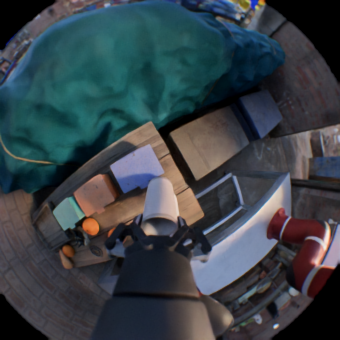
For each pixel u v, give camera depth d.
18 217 0.270
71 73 0.159
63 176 0.555
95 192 0.311
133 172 0.315
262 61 0.314
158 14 0.104
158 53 0.257
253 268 1.229
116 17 0.080
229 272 0.380
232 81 0.463
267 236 0.375
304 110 0.394
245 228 0.370
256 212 0.373
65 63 0.120
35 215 0.359
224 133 0.756
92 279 0.517
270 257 1.308
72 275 0.401
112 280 0.367
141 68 0.337
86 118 0.353
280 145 1.197
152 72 0.366
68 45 0.083
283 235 0.278
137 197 0.383
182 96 0.622
